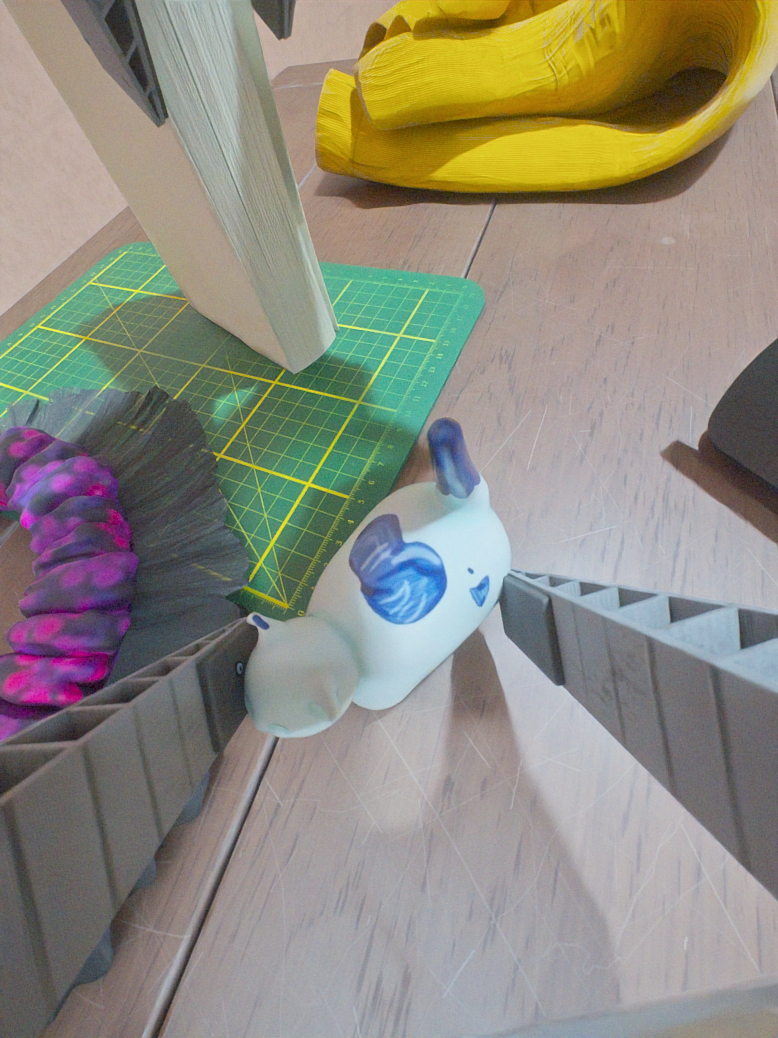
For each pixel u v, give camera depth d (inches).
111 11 3.62
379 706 3.96
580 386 6.78
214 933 4.04
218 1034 3.69
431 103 8.98
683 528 5.33
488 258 8.98
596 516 5.60
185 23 4.12
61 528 5.64
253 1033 3.66
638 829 3.94
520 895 3.84
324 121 10.41
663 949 3.53
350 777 4.51
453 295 8.33
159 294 10.14
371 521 4.07
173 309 9.69
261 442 7.10
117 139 6.00
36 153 11.68
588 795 4.12
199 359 8.56
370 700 3.87
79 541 5.53
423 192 10.92
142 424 7.59
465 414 6.86
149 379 8.48
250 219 5.61
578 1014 3.43
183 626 5.39
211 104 4.62
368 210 10.89
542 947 3.65
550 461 6.15
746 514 5.30
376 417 6.98
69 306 10.52
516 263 8.73
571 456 6.13
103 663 5.01
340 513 6.12
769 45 7.44
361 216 10.79
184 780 2.55
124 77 3.99
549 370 7.06
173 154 5.04
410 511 3.85
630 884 3.76
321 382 7.63
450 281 8.58
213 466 6.85
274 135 5.62
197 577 5.78
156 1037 3.85
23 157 11.44
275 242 6.05
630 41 8.47
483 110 9.18
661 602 2.38
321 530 6.02
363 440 6.77
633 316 7.40
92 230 13.48
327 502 6.25
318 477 6.52
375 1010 3.61
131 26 3.58
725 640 2.00
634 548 5.30
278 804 4.49
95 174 13.20
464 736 4.54
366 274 9.19
